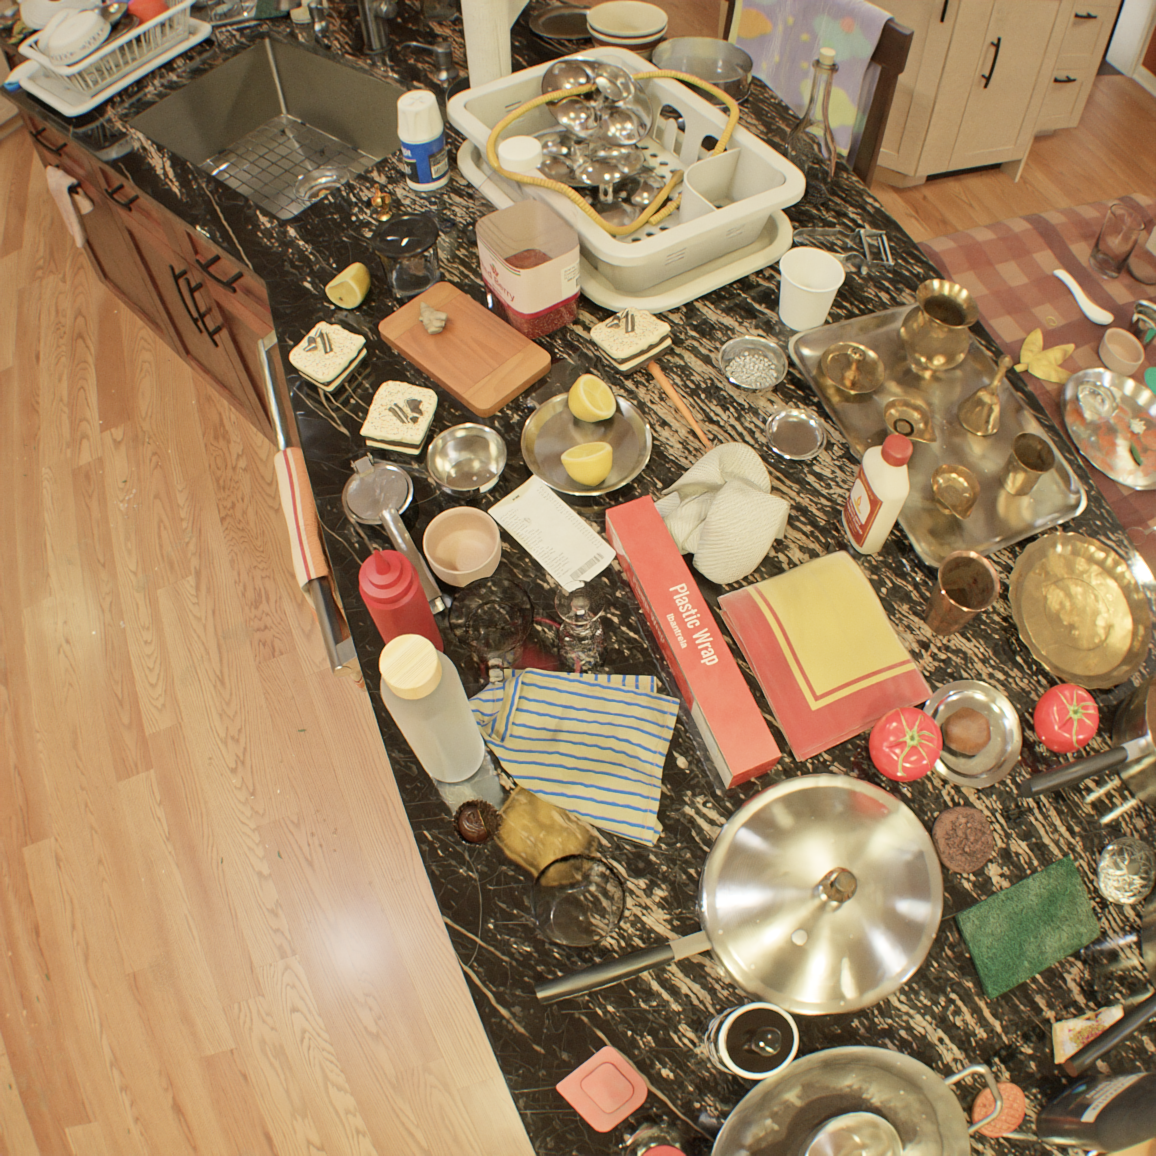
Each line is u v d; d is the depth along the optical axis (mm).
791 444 1079
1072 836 864
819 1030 791
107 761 1850
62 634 1989
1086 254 1493
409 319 1156
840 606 969
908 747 857
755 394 1094
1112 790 884
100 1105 1502
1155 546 1200
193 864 1754
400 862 1765
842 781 876
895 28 1409
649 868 867
